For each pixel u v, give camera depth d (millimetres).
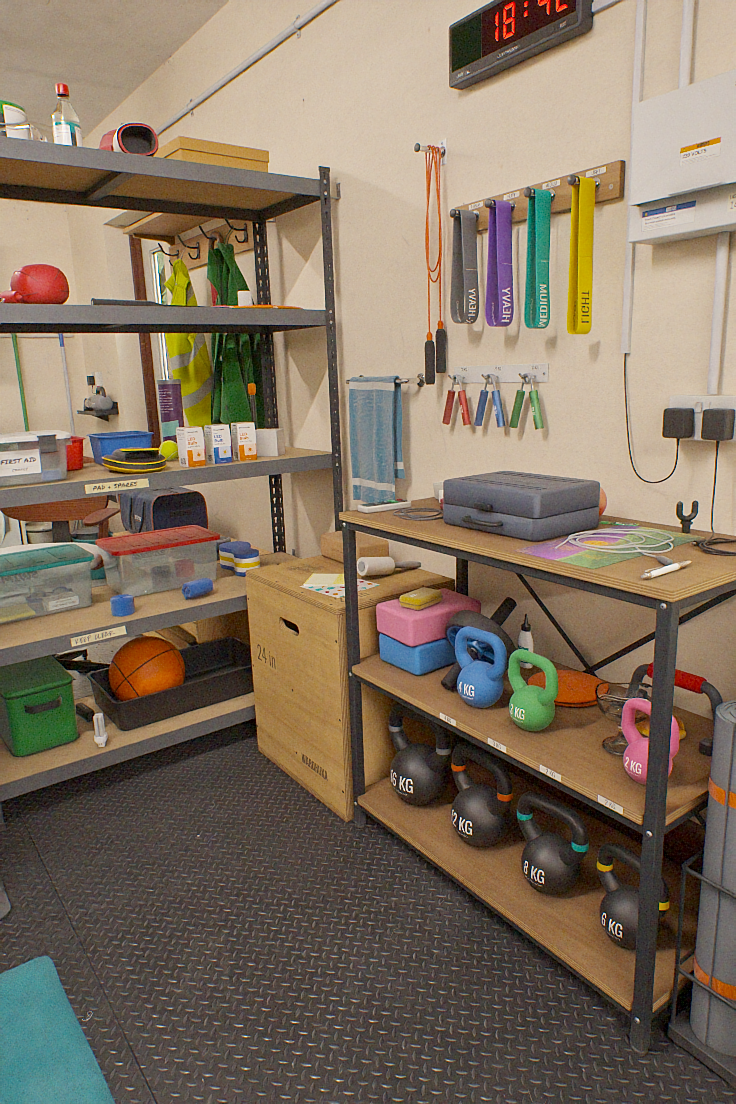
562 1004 1418
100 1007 1449
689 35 1363
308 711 2087
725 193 1298
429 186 1961
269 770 2293
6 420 4584
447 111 1900
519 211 1744
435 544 1533
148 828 2020
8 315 1832
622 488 1660
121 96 3521
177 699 2373
